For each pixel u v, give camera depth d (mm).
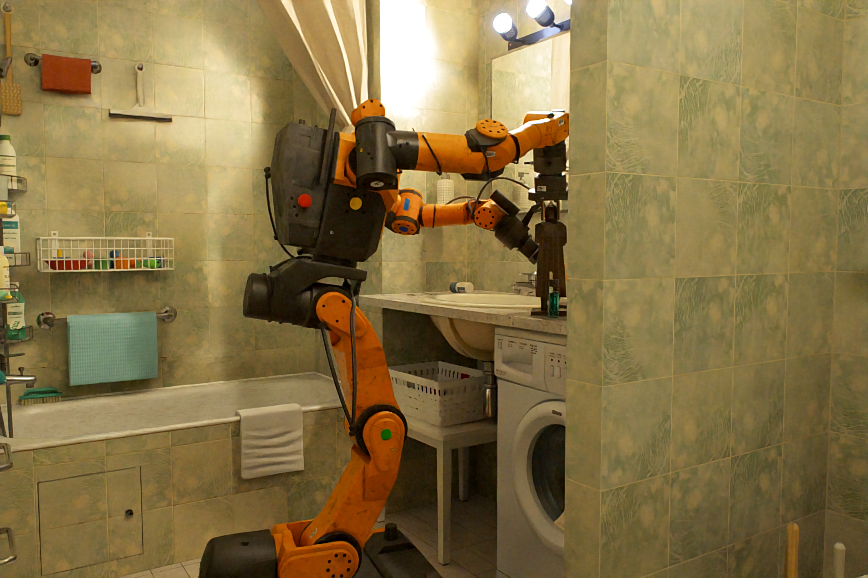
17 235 2662
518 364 2045
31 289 2752
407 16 2807
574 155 1403
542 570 1983
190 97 3030
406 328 2888
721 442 1578
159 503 2402
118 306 2924
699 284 1504
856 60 1728
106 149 2866
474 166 1668
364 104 1792
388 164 1593
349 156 1688
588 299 1386
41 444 2203
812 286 1739
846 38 1745
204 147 3074
